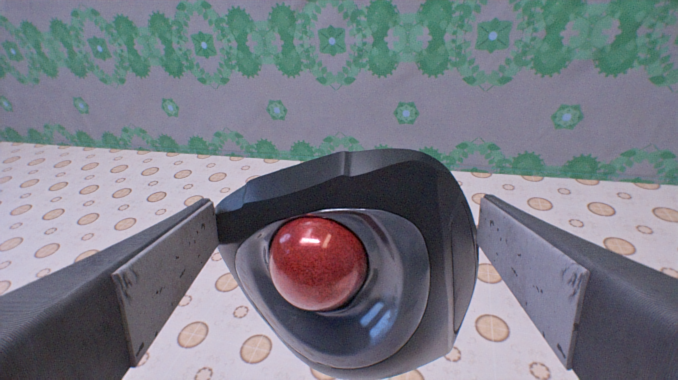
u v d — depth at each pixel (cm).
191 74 49.8
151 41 48.7
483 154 44.5
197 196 47.4
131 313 7.8
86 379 6.6
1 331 5.3
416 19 38.4
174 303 9.8
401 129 45.7
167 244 9.5
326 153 50.7
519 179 44.0
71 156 61.2
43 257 39.9
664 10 32.5
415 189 10.7
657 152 39.0
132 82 53.3
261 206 11.5
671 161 39.1
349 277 10.5
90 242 41.4
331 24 41.1
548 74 37.8
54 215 46.7
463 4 36.5
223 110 51.5
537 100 39.5
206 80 49.6
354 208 10.7
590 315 7.0
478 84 40.2
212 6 43.8
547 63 37.3
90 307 6.8
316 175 11.0
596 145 40.3
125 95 55.0
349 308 11.7
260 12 42.6
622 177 41.4
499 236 10.9
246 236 12.1
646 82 35.8
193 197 47.2
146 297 8.4
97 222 44.5
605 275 6.7
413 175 10.7
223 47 46.3
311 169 11.3
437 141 45.2
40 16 51.5
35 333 5.6
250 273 12.6
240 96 49.5
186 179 51.3
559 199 40.1
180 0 44.5
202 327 30.5
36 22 52.2
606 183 41.8
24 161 61.3
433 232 11.0
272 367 27.0
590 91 37.6
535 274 8.8
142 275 8.3
